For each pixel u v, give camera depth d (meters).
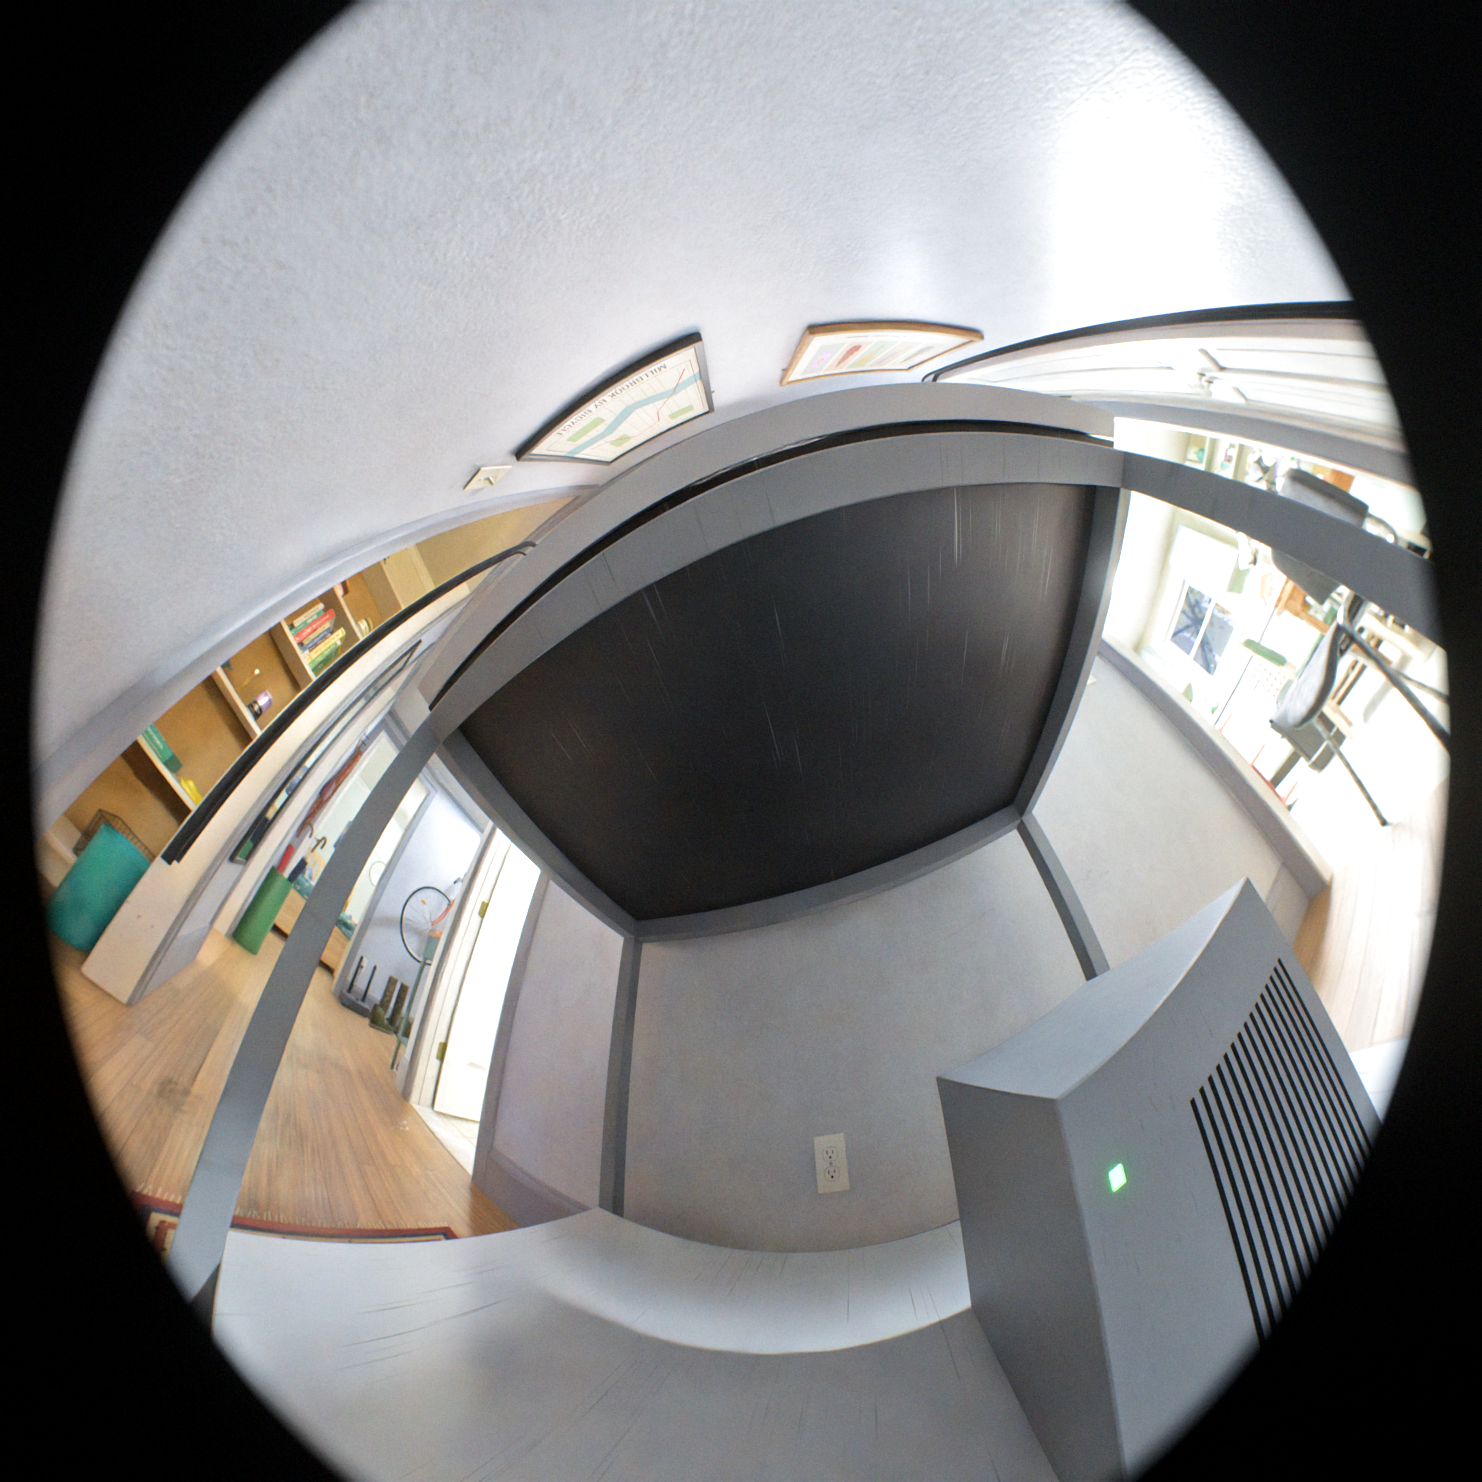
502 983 1.153
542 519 1.085
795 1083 0.482
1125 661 0.638
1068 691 0.316
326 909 0.099
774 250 0.161
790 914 0.620
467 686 0.266
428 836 2.033
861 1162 0.325
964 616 0.289
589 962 0.815
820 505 0.200
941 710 0.370
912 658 0.324
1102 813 0.489
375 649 0.630
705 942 0.779
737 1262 0.171
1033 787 0.450
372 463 0.116
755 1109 0.463
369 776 2.320
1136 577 1.140
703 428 1.022
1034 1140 0.051
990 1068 0.144
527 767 0.400
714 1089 0.512
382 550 0.242
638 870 0.568
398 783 0.228
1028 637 0.297
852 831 0.520
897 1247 0.137
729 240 0.139
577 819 0.473
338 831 1.807
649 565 0.223
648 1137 0.446
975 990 0.456
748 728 0.377
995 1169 0.073
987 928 0.527
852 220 0.108
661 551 0.217
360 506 0.140
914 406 0.158
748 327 0.345
